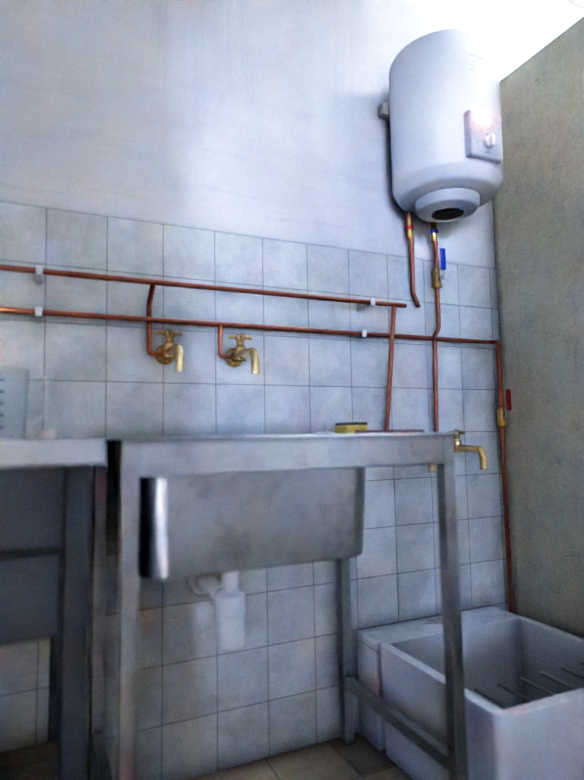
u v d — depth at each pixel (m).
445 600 1.259
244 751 1.569
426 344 1.943
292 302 1.744
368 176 1.910
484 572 1.965
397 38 2.010
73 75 1.537
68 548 0.886
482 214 2.109
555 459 1.853
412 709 1.478
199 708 1.528
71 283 1.482
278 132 1.782
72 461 0.880
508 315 2.048
